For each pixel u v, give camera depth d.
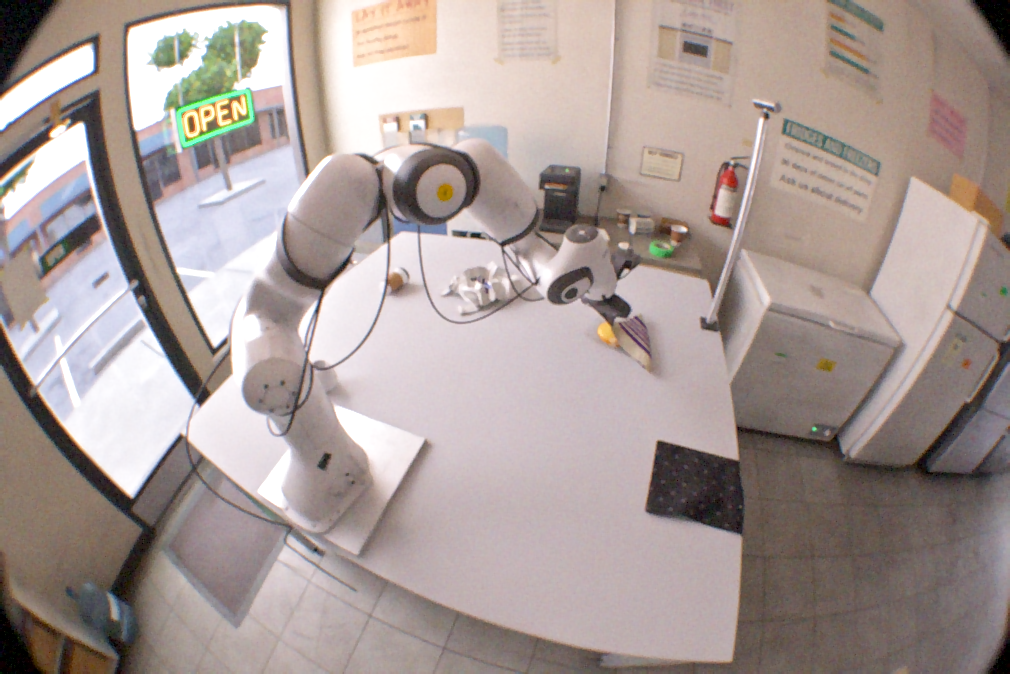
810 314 1.247
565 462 0.711
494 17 1.342
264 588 1.105
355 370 0.913
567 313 1.110
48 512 0.413
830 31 0.762
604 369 0.920
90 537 0.655
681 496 0.623
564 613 0.479
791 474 1.545
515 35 1.392
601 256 0.716
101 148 0.595
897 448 1.266
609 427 0.778
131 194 0.866
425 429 0.773
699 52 1.185
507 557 0.559
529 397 0.848
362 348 0.982
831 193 1.333
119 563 0.803
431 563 0.545
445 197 0.406
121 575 0.786
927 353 0.923
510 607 0.489
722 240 1.779
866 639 0.688
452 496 0.651
